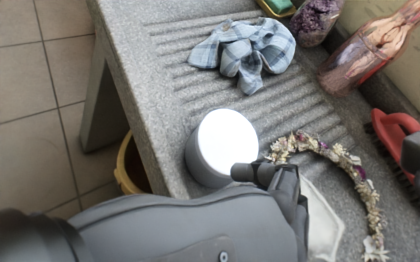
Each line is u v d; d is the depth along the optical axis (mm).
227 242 92
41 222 72
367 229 400
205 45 482
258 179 165
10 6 1162
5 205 765
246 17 616
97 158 927
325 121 506
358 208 417
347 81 511
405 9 437
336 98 559
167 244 84
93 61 663
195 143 335
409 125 472
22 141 875
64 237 69
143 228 85
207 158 320
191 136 363
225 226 95
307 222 140
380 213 426
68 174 867
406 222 434
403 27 443
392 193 460
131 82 391
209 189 350
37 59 1063
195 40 509
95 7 474
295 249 107
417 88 542
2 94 938
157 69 436
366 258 364
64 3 1281
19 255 59
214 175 323
